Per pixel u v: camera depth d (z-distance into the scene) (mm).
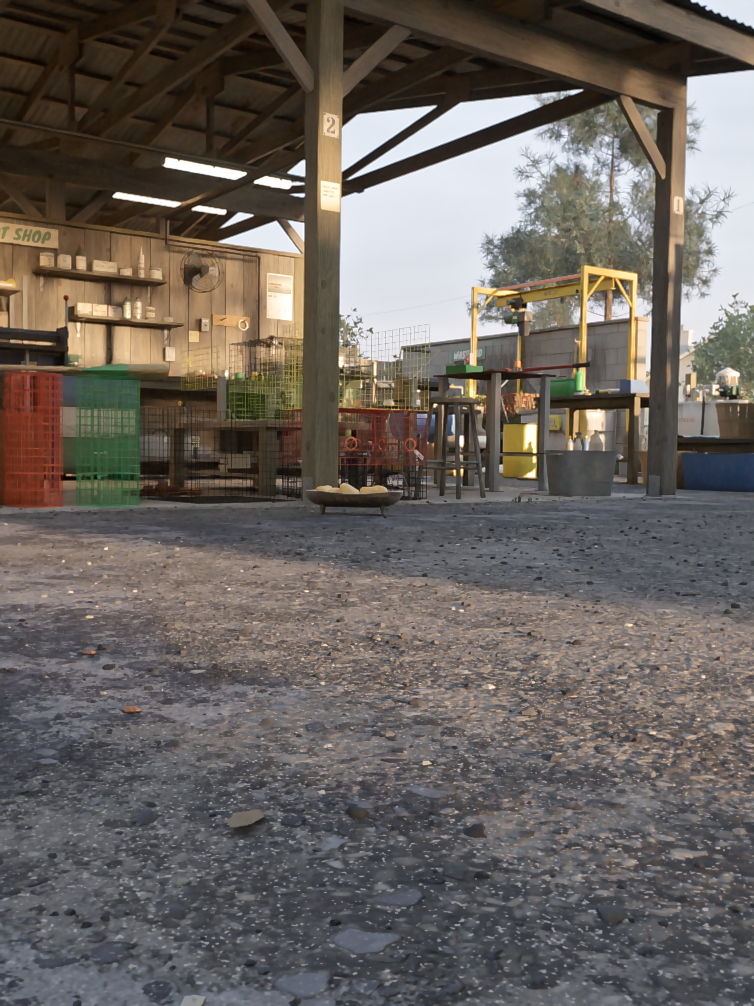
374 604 1875
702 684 1262
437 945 587
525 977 553
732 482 7950
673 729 1055
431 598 1939
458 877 681
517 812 805
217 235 12168
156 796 830
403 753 958
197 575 2260
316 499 4383
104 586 2062
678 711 1128
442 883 671
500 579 2267
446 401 5992
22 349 5845
